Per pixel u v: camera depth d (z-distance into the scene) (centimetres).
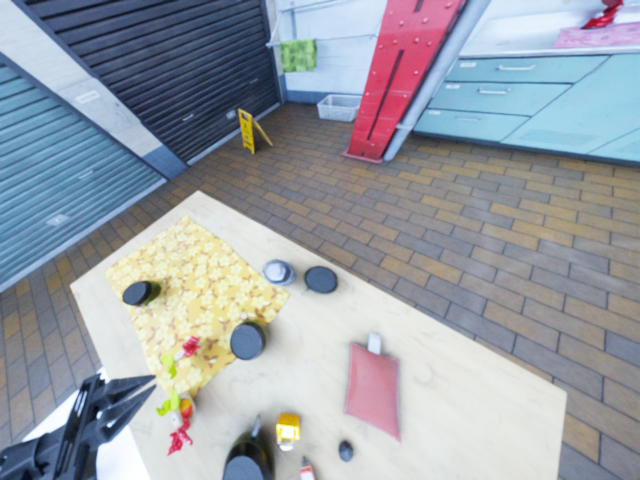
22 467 24.6
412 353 42.1
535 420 33.6
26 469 24.7
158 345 53.3
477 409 35.6
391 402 36.3
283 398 41.6
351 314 49.0
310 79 253.8
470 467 31.9
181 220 83.3
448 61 98.6
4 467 24.5
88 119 145.9
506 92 124.3
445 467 32.4
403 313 47.0
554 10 120.5
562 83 115.2
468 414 35.4
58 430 27.6
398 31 95.9
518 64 113.7
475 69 125.3
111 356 54.0
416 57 100.6
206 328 53.6
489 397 36.2
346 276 55.1
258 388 43.5
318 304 51.9
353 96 229.5
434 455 33.3
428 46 94.5
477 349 40.5
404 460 33.6
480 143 166.1
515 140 145.8
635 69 94.8
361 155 185.0
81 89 127.4
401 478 32.6
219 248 70.0
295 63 200.8
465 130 158.6
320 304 51.8
